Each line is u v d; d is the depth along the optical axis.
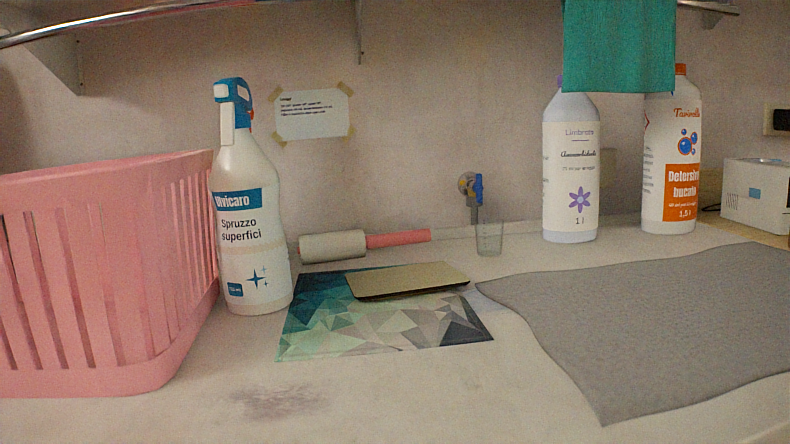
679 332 0.374
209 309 0.511
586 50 0.549
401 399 0.329
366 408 0.320
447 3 0.750
